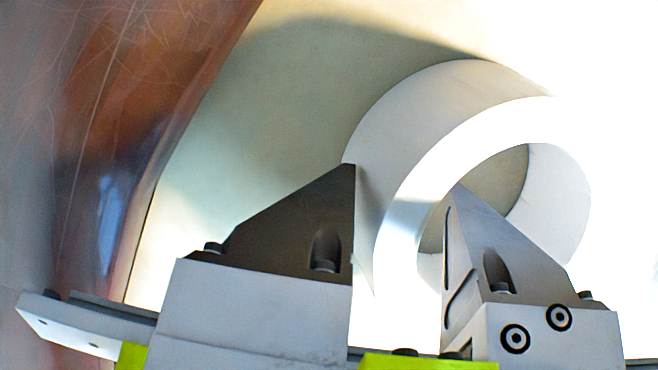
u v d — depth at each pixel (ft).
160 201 0.606
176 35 0.426
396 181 0.498
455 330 0.439
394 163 0.515
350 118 0.618
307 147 0.622
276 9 0.536
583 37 0.642
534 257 0.451
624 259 0.903
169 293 0.352
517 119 0.487
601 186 0.563
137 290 0.657
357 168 0.587
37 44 0.380
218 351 0.325
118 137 0.453
